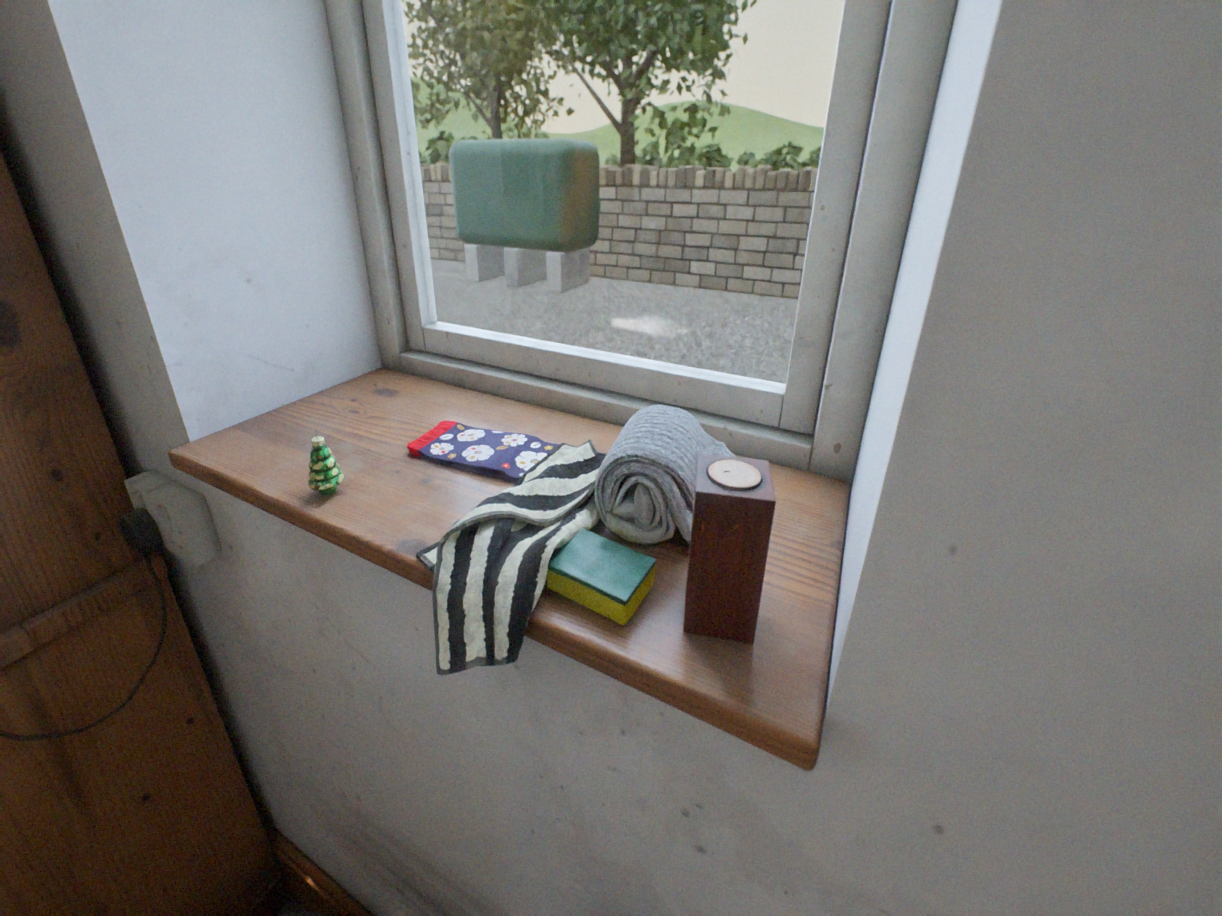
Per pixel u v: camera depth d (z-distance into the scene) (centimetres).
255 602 76.1
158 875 91.2
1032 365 23.4
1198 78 18.4
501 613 41.6
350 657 67.0
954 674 29.8
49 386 68.3
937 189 30.0
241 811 103.6
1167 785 26.5
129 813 85.2
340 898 103.0
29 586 70.1
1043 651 27.1
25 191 67.0
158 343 63.4
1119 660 25.6
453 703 58.3
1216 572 22.7
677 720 42.0
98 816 81.3
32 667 71.1
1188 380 21.1
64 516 72.0
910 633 30.3
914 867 35.7
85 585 75.5
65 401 70.0
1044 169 21.1
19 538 68.3
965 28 32.3
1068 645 26.5
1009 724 29.3
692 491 48.3
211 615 87.2
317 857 105.3
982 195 22.3
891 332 44.8
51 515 70.8
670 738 43.1
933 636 29.7
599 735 47.5
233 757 100.0
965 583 27.9
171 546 74.8
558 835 57.0
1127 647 25.3
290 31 70.6
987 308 23.5
